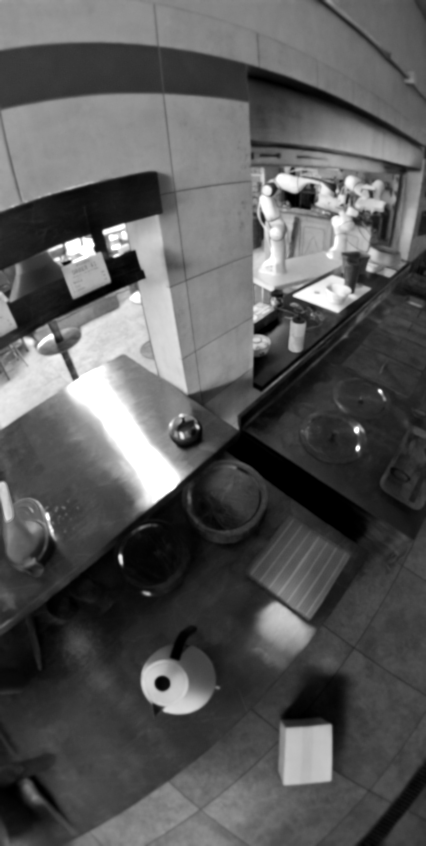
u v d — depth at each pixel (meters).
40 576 0.497
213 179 0.569
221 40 0.368
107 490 0.645
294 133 0.660
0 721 0.443
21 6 0.147
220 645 0.650
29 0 0.145
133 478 0.666
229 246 0.706
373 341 1.512
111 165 0.412
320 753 0.712
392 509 0.848
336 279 1.806
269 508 0.935
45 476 0.679
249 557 0.824
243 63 0.432
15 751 0.385
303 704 1.006
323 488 0.969
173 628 0.688
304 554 0.787
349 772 0.702
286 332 1.347
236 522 0.851
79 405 0.861
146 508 0.609
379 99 0.832
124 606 0.733
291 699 1.033
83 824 0.262
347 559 0.759
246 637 0.661
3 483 0.571
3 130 0.265
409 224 1.967
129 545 0.818
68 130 0.330
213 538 0.836
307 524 0.881
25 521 0.549
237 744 0.891
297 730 0.806
